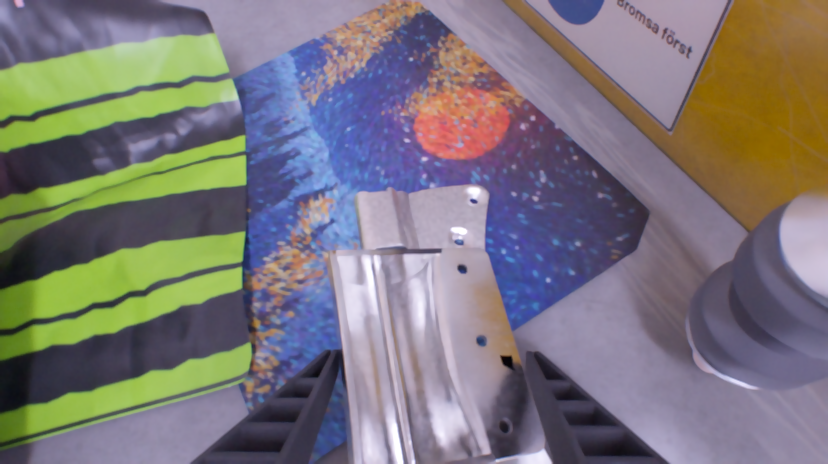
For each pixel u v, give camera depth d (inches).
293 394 5.06
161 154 9.17
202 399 6.85
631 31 7.01
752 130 5.92
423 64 9.54
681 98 6.72
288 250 7.77
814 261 3.29
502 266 7.08
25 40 7.96
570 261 6.96
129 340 7.28
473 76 9.17
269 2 11.56
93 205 8.30
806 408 5.65
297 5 11.32
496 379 5.76
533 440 5.48
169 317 7.19
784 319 3.58
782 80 5.26
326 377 5.22
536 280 6.89
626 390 6.04
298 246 7.78
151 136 9.11
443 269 6.41
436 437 5.84
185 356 6.96
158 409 6.88
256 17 11.33
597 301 6.66
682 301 6.48
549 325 6.60
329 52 10.16
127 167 9.11
